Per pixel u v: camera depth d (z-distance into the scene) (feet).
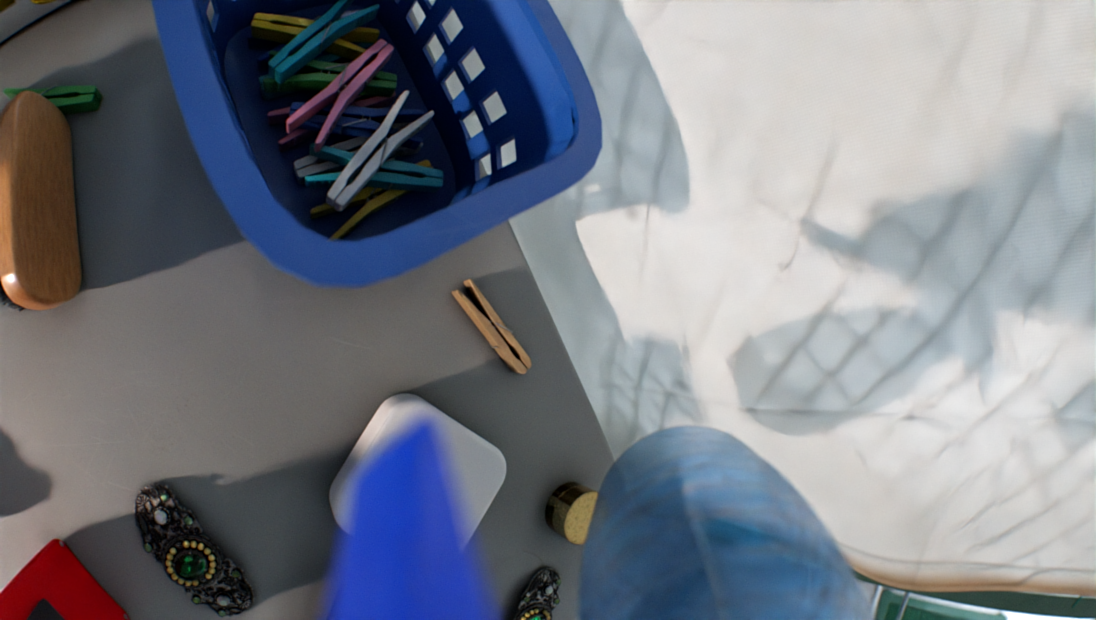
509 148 1.026
